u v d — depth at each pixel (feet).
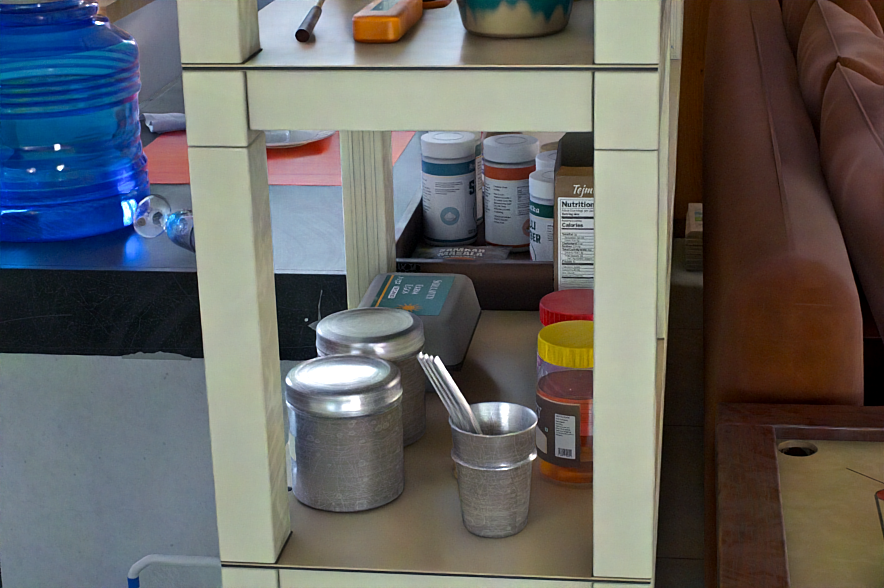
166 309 6.641
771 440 6.236
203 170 3.639
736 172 8.291
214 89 3.576
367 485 4.160
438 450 4.522
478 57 3.563
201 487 7.137
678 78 8.975
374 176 5.223
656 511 4.237
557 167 4.908
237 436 3.837
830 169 8.232
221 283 3.719
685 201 15.834
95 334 6.716
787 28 11.927
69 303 6.687
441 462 4.449
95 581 7.359
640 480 3.743
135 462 7.138
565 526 4.082
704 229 10.578
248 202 3.650
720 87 10.441
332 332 4.469
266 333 3.806
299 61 3.570
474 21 3.767
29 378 7.073
